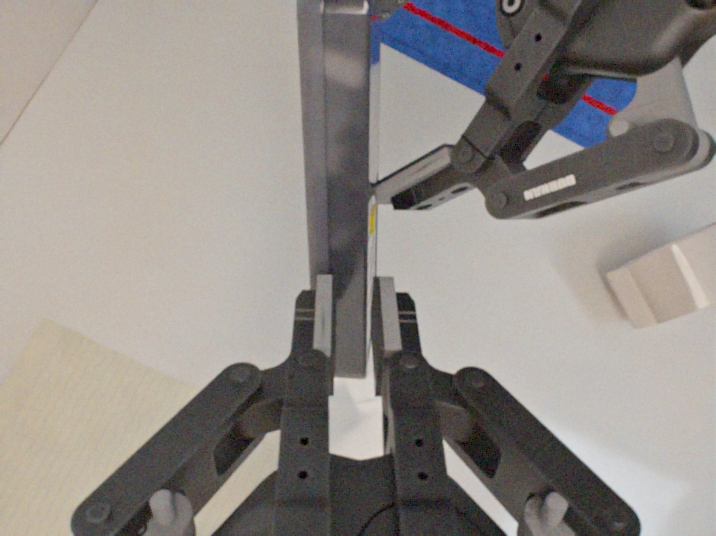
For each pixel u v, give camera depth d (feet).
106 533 0.417
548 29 0.532
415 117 1.703
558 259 1.659
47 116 1.604
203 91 1.659
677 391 1.618
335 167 0.632
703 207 1.732
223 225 1.590
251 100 1.667
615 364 1.616
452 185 0.653
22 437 1.435
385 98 1.706
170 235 1.572
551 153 1.720
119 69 1.648
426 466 0.454
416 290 1.605
